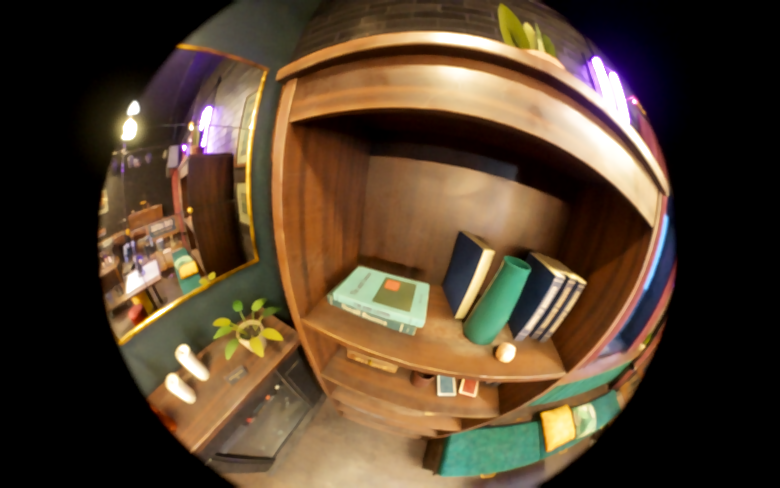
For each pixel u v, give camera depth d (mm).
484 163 357
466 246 379
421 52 94
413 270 522
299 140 201
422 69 105
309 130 211
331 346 481
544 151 226
